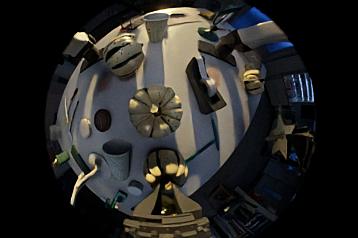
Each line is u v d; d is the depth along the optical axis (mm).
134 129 209
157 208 62
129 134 206
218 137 272
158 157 170
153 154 181
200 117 249
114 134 194
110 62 99
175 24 194
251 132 1399
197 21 210
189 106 239
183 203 63
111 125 190
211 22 229
